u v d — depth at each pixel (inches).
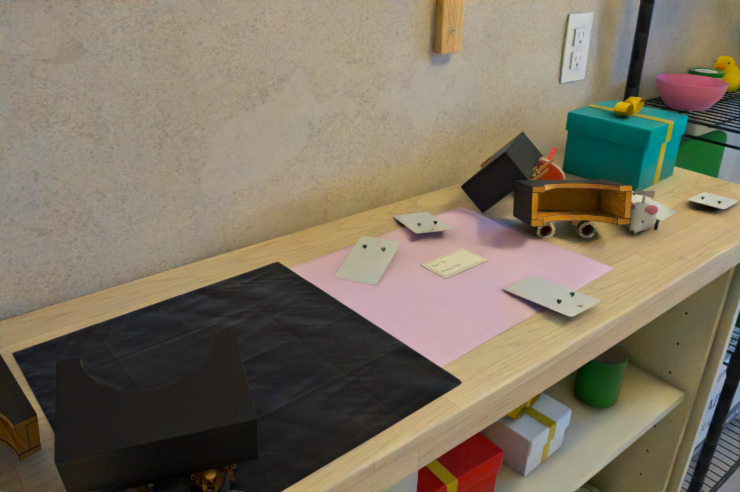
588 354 24.27
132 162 25.83
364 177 34.19
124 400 15.75
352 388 20.55
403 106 34.16
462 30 34.92
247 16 26.73
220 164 28.44
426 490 30.20
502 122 39.91
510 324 24.13
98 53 23.49
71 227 25.17
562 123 44.11
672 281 27.37
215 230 29.49
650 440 47.43
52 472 17.10
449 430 19.72
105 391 15.89
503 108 39.49
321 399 20.04
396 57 32.65
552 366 22.66
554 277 27.56
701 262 29.02
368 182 34.51
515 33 37.75
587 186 30.39
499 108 39.25
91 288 26.61
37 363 21.52
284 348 22.53
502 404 21.30
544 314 24.84
